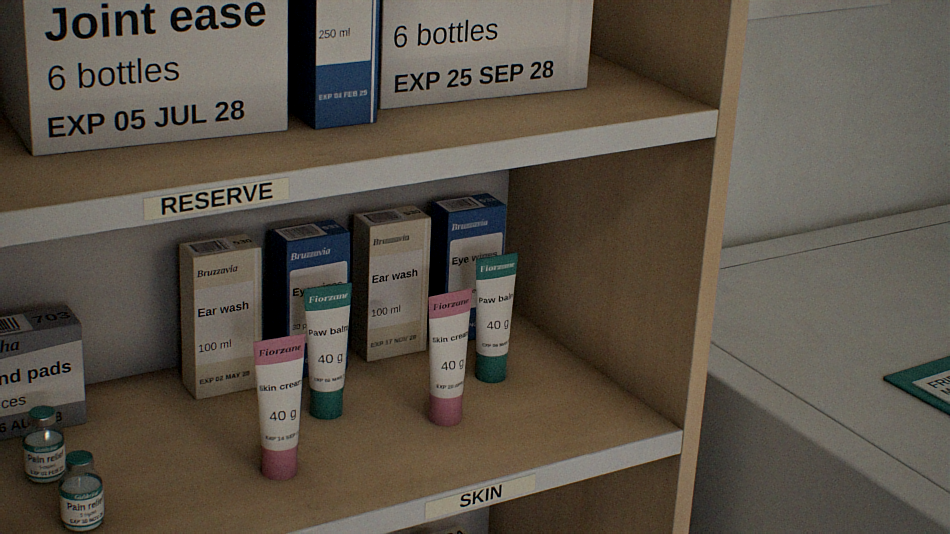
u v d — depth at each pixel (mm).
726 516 1431
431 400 1343
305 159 1096
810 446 1317
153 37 1081
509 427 1347
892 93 1792
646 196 1348
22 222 988
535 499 1590
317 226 1390
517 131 1174
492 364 1414
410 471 1273
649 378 1388
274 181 1068
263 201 1069
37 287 1326
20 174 1043
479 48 1225
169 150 1100
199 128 1120
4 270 1306
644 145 1222
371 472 1269
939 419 1354
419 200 1491
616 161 1378
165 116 1106
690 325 1325
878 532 1263
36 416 1211
